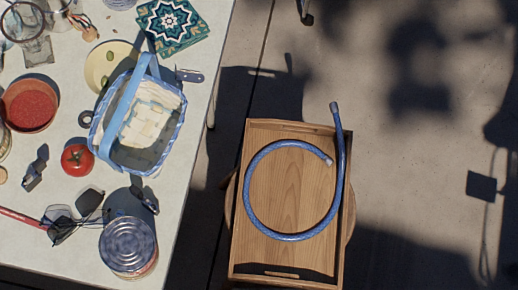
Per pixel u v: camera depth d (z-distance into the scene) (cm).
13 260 148.6
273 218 183.3
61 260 148.9
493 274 226.6
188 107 159.7
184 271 223.4
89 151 151.7
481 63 247.7
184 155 156.5
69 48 162.8
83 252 149.6
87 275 148.2
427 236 229.4
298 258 180.6
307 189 185.8
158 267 149.2
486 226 231.0
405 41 249.1
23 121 155.5
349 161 184.7
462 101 243.4
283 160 187.9
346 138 190.0
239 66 244.2
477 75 246.4
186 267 223.8
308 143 189.5
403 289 224.2
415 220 230.8
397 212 231.3
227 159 234.4
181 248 225.4
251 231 182.1
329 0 252.7
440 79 245.4
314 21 250.1
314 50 246.9
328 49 247.2
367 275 225.1
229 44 246.4
